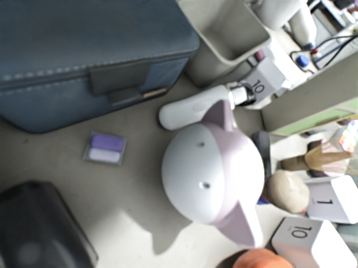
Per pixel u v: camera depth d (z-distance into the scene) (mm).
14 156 182
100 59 139
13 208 117
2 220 113
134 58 156
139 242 198
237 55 416
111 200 202
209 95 264
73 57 129
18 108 140
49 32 129
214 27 413
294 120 310
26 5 131
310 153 298
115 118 242
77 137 213
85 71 136
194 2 292
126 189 213
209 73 286
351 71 242
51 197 139
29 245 110
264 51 489
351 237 1464
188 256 214
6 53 110
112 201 202
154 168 238
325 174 353
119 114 247
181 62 215
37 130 186
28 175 180
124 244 192
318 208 305
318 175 365
